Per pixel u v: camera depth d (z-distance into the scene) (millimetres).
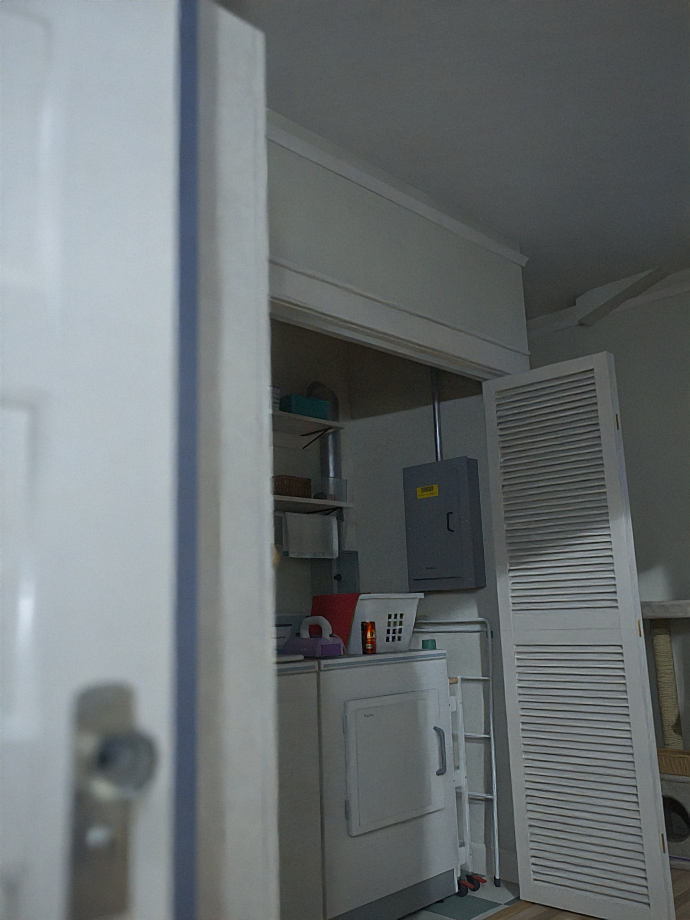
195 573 987
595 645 2882
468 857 3095
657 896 2621
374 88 2520
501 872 3196
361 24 2246
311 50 2342
